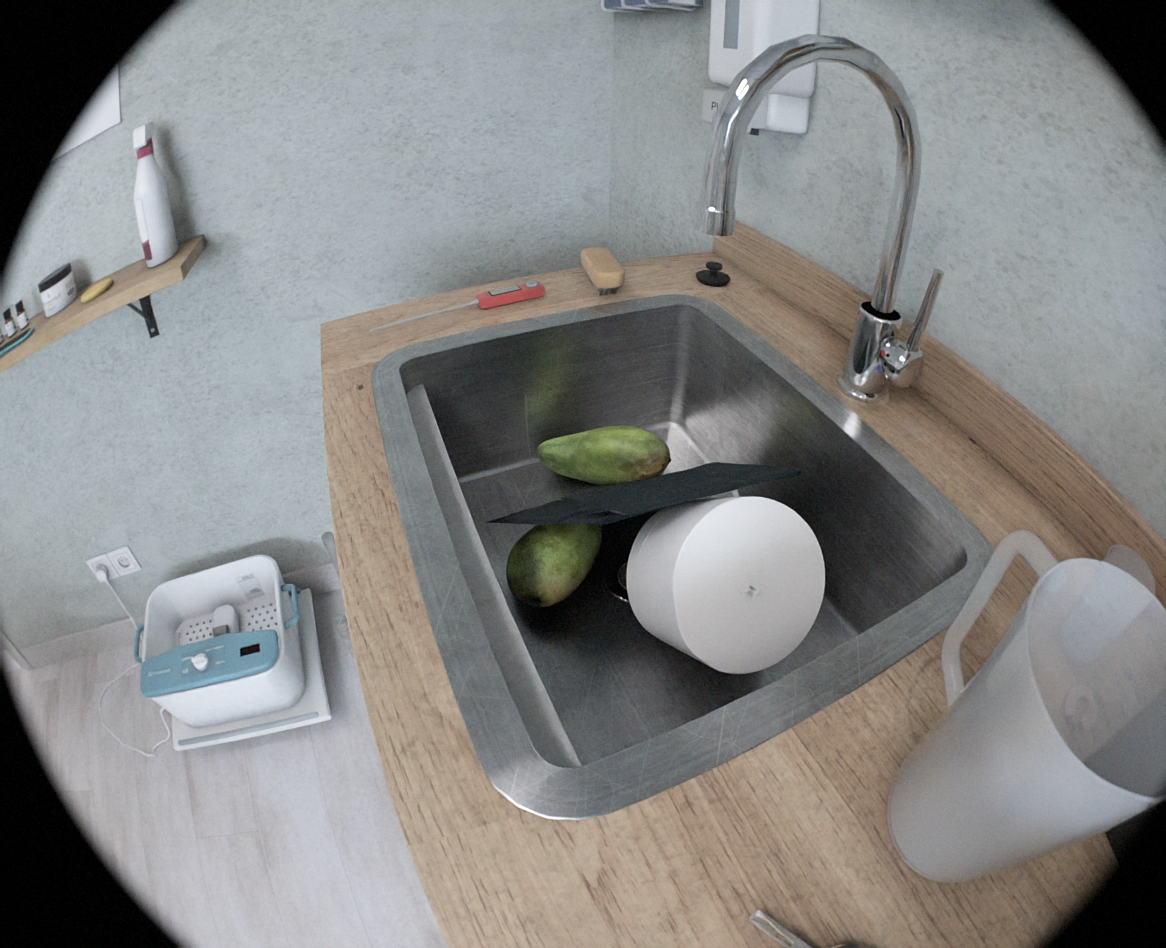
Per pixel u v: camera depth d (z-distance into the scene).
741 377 0.619
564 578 0.512
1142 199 0.257
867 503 0.484
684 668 0.499
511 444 0.681
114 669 1.115
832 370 0.575
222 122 0.687
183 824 0.851
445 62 0.817
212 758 1.007
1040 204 0.361
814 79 0.539
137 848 0.750
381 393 0.520
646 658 0.506
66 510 0.902
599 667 0.498
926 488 0.439
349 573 0.363
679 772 0.271
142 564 1.102
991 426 0.469
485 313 0.647
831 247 0.638
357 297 1.035
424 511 0.407
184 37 0.530
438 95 0.855
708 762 0.275
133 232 0.707
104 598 1.080
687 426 0.744
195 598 1.134
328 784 1.026
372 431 0.479
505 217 1.072
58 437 0.811
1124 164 0.259
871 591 0.496
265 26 0.608
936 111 0.422
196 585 1.120
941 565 0.415
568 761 0.305
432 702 0.298
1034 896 0.182
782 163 0.660
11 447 0.731
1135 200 0.264
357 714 1.171
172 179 0.697
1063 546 0.388
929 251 0.506
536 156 1.015
